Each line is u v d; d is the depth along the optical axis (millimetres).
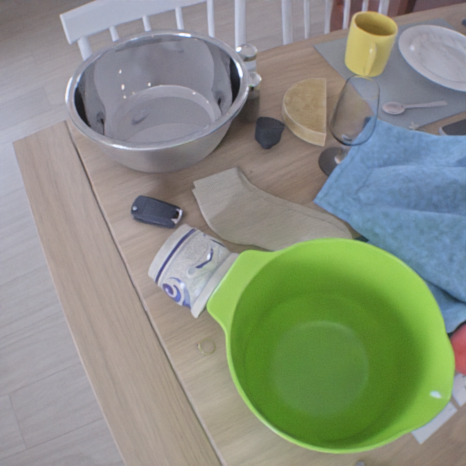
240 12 903
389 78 762
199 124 697
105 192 632
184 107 717
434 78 745
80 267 572
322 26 2070
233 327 401
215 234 599
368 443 352
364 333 507
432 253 536
